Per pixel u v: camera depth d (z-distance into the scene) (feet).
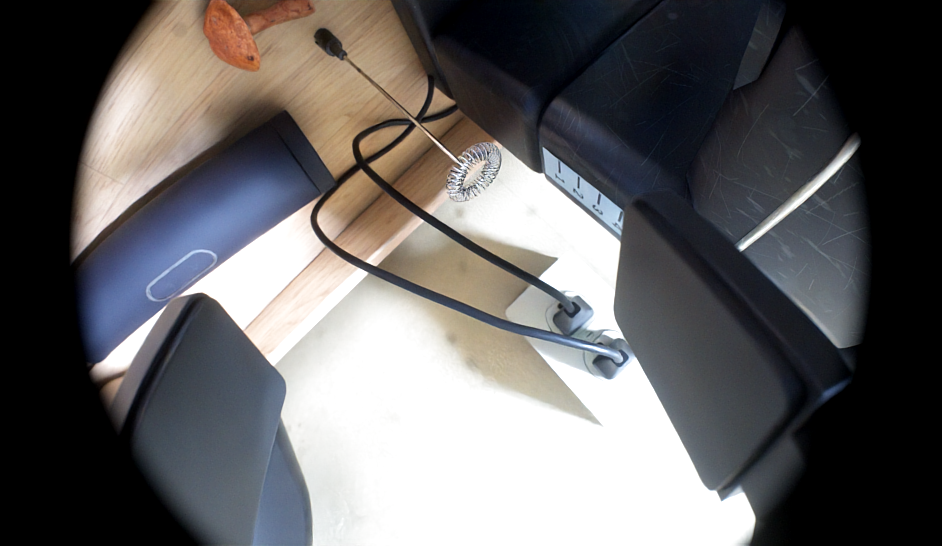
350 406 1.044
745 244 0.332
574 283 0.853
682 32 0.510
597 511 0.786
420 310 1.074
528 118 0.571
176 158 0.609
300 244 0.989
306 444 1.046
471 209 1.130
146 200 0.616
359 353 1.089
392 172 1.035
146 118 0.526
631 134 0.476
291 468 0.823
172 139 0.582
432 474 0.920
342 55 0.603
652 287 0.178
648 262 0.177
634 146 0.470
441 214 1.156
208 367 0.175
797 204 0.244
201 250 0.590
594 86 0.517
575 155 0.528
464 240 0.604
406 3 0.603
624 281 0.213
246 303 0.998
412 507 0.906
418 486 0.920
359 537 0.916
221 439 0.170
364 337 1.100
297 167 0.626
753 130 0.248
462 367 0.987
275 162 0.607
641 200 0.184
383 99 0.841
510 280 1.023
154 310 0.600
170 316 0.170
